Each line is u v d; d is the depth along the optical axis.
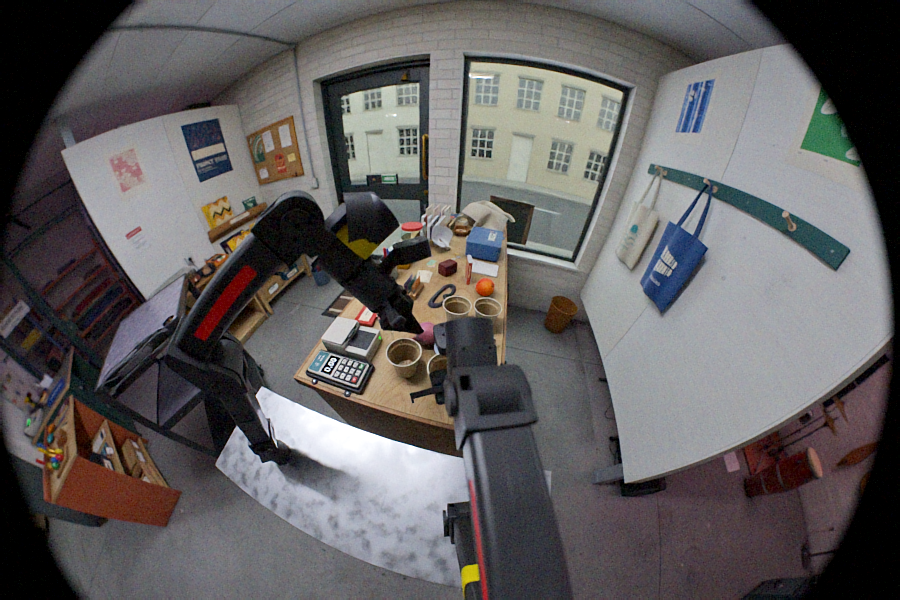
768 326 0.243
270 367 1.568
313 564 0.683
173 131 0.585
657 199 0.795
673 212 0.686
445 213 1.266
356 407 0.604
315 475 0.416
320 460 0.444
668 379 0.692
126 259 0.625
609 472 0.918
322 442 0.477
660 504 0.818
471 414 0.147
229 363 0.217
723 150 0.294
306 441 0.472
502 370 0.179
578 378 1.600
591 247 1.528
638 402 0.863
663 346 0.763
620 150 0.928
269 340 1.777
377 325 0.720
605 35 0.403
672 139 0.559
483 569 0.085
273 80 0.867
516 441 0.137
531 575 0.072
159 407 0.566
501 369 0.181
